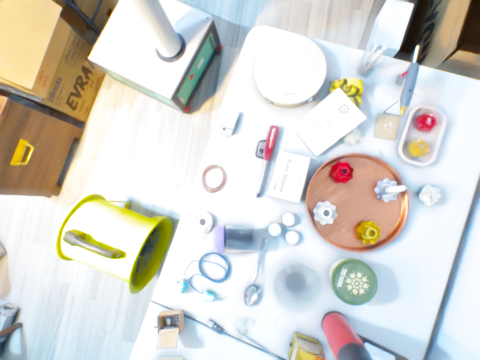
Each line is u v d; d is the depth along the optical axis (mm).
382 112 776
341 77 800
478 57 789
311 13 1600
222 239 718
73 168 1688
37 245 1666
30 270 1655
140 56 1374
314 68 769
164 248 1493
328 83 803
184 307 789
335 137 762
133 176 1635
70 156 1699
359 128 779
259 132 813
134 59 1376
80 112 1634
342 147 779
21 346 1614
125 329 1548
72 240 1150
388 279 730
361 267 685
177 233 813
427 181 743
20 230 1690
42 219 1679
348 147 777
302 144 794
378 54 690
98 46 1409
